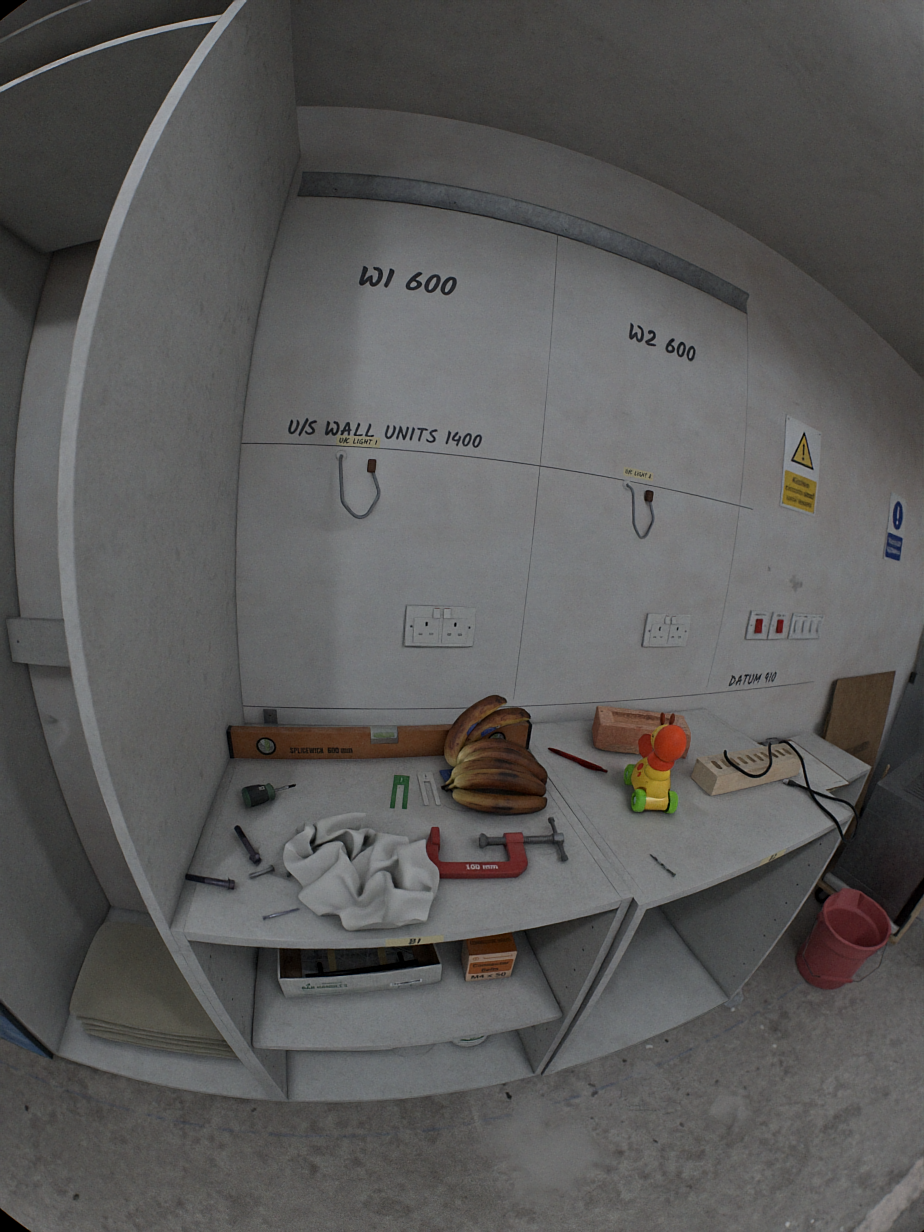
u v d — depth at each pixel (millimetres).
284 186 579
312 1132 533
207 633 645
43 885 613
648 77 415
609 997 907
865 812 1180
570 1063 711
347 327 749
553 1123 622
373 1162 483
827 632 1318
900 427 1233
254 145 370
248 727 763
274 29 202
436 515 891
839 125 328
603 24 295
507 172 714
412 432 836
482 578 947
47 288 514
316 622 882
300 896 459
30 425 599
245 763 745
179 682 519
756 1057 712
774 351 994
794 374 1030
